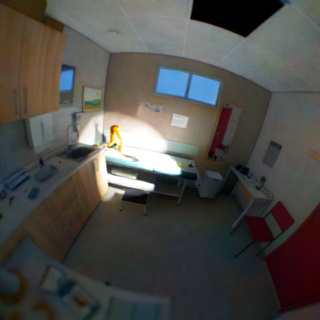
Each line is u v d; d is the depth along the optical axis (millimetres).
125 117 2084
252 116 1880
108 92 1865
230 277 1030
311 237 637
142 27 800
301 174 995
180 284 961
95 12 440
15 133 524
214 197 2505
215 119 1996
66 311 195
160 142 2265
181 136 2196
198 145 2251
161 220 1760
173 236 1541
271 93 1595
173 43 1128
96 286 382
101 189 1702
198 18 554
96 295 339
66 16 357
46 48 360
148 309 343
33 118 638
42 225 597
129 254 1188
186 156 2374
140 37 1026
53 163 981
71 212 1009
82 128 1571
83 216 1247
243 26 470
